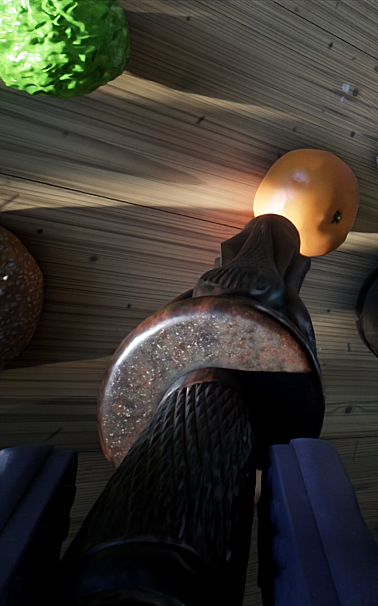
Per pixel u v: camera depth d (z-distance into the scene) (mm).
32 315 254
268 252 153
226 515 68
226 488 72
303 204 304
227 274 117
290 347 99
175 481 68
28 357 277
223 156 321
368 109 380
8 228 261
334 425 415
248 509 74
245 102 323
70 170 273
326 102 358
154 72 289
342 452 425
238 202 332
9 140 255
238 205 333
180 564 58
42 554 64
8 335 246
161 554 58
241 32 314
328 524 64
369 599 52
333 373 405
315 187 308
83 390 296
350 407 422
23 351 275
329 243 324
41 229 270
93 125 276
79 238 281
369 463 447
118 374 96
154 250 306
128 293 302
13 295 245
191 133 307
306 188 306
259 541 78
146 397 97
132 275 301
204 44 302
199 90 305
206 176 317
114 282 296
